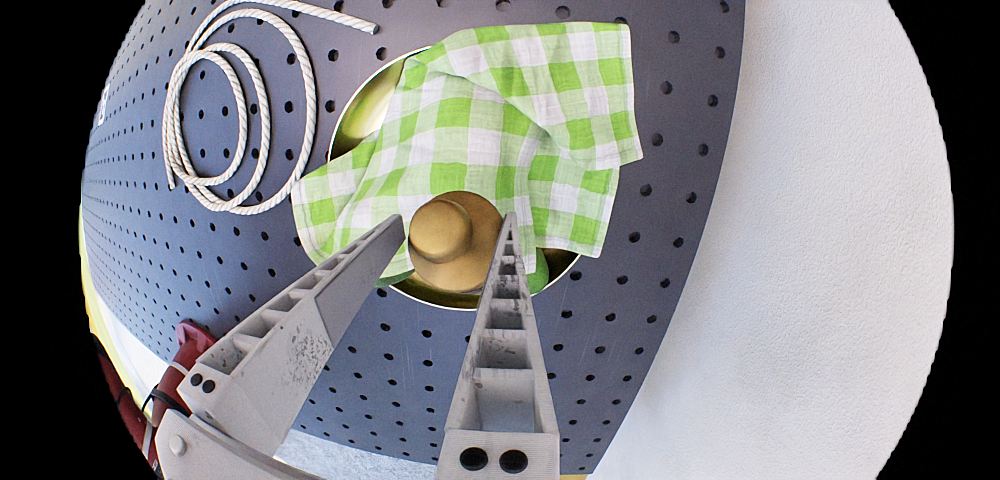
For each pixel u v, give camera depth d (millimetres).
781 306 301
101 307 1629
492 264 113
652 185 328
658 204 335
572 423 474
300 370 84
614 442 734
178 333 427
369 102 289
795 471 199
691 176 323
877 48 131
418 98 266
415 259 167
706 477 352
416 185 244
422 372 428
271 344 73
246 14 240
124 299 433
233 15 237
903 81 106
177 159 301
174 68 256
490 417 71
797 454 208
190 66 259
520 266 111
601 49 270
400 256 267
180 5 214
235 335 73
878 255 169
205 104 284
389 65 262
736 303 389
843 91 202
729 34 264
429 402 453
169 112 265
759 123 354
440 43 244
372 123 303
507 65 245
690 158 316
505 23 271
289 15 256
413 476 1820
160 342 468
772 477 229
